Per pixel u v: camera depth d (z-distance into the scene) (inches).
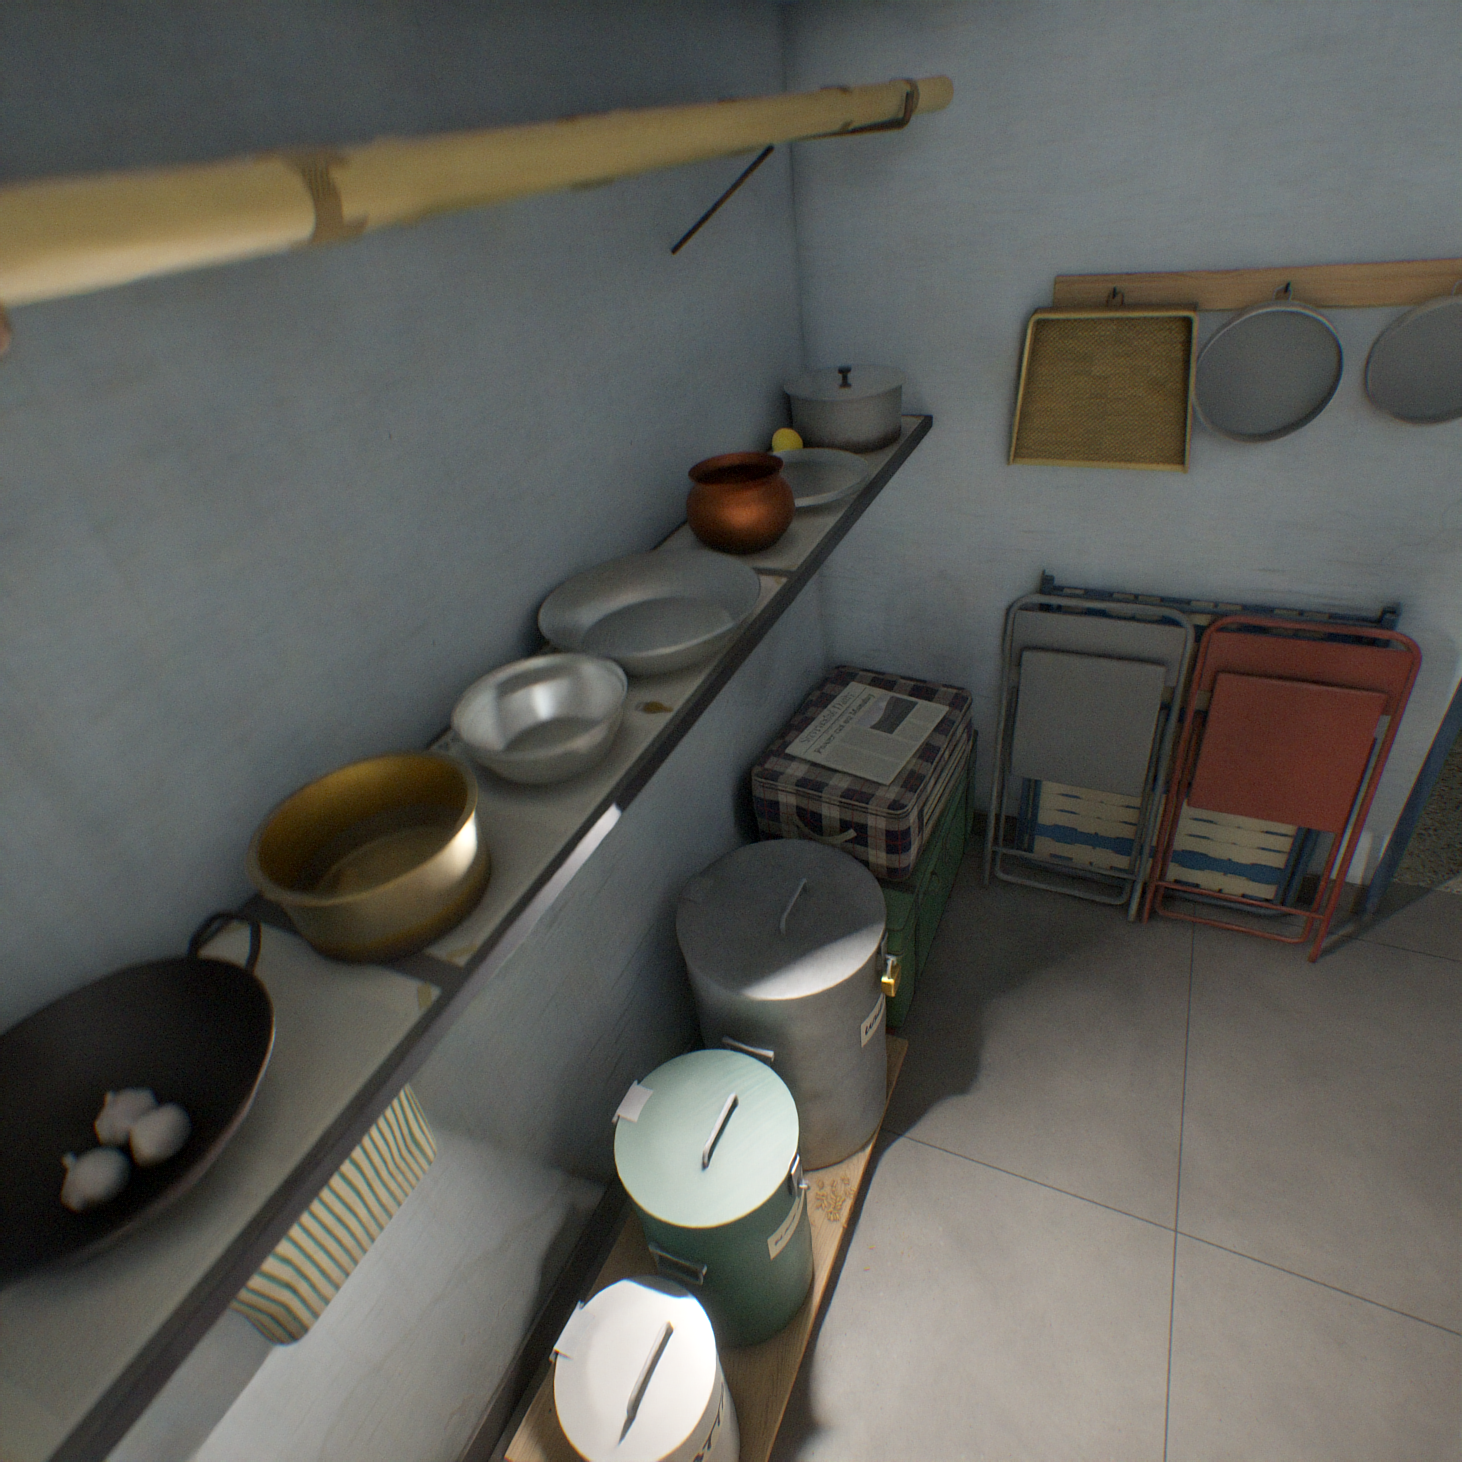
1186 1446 57.68
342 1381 46.92
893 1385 61.99
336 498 37.54
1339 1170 70.39
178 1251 24.92
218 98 30.56
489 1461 61.07
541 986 58.23
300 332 34.73
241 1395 40.90
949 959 91.52
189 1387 38.24
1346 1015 81.29
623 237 52.93
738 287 67.21
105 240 15.01
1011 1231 69.34
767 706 86.72
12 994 29.27
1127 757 83.65
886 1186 73.29
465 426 43.71
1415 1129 72.37
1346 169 58.56
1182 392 69.30
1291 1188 69.67
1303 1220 67.73
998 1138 75.53
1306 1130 73.20
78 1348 23.18
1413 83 55.09
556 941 59.02
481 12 40.36
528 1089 58.79
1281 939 87.46
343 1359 46.71
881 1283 67.35
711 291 63.58
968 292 72.31
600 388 53.37
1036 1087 78.93
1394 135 56.74
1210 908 93.07
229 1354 39.86
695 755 73.80
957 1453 58.59
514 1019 56.00
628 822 65.32
